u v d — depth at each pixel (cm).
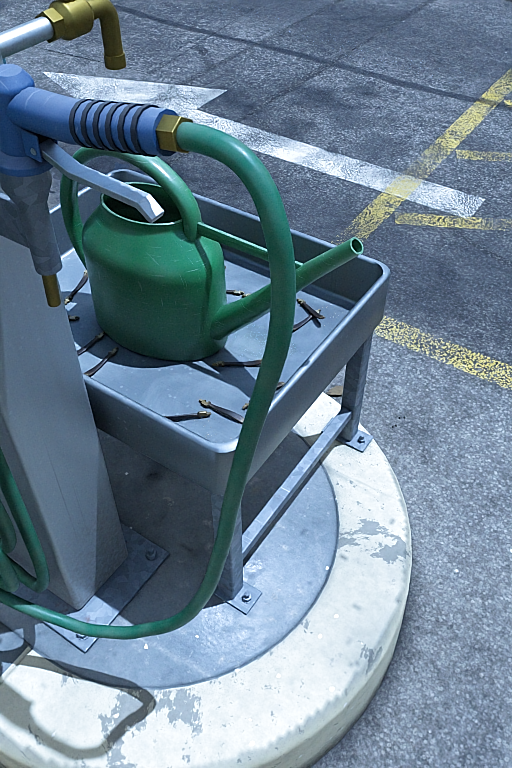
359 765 107.0
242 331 109.2
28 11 340.2
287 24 328.9
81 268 120.5
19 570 104.9
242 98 271.9
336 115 262.2
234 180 228.9
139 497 123.4
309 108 266.3
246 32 321.6
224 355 105.4
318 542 117.1
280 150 242.5
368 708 112.9
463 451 149.9
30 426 79.7
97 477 96.2
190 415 95.9
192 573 113.1
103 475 97.3
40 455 83.4
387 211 215.1
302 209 216.7
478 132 252.8
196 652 104.0
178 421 96.1
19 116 49.4
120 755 94.3
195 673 101.9
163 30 322.7
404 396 161.2
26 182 54.3
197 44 310.9
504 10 342.7
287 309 46.9
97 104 46.2
